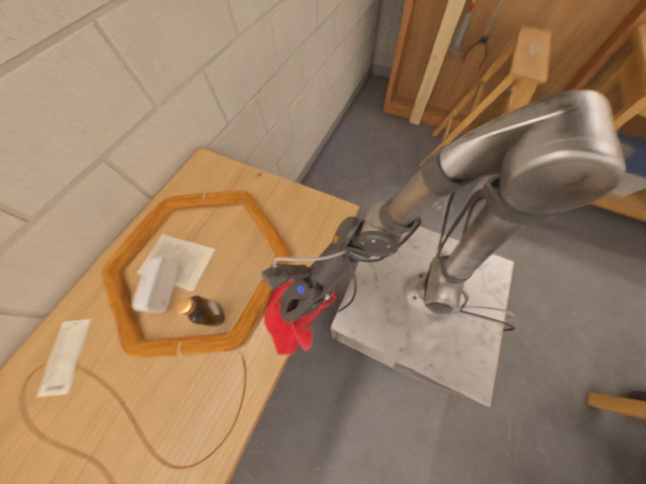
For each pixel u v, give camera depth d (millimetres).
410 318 558
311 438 1132
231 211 704
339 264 433
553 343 1281
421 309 555
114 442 472
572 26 1294
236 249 651
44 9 403
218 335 529
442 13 1488
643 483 1024
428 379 718
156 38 578
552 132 161
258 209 666
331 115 1825
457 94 1847
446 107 1966
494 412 1157
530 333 1306
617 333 1293
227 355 538
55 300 593
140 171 669
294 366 1267
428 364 516
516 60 1117
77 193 552
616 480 1032
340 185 1773
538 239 1548
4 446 471
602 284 1411
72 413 495
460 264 356
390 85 1886
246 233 671
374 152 1906
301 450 1113
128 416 491
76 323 575
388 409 1175
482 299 573
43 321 579
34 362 539
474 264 337
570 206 180
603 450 1079
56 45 434
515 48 1171
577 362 1239
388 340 539
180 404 499
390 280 598
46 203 507
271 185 742
